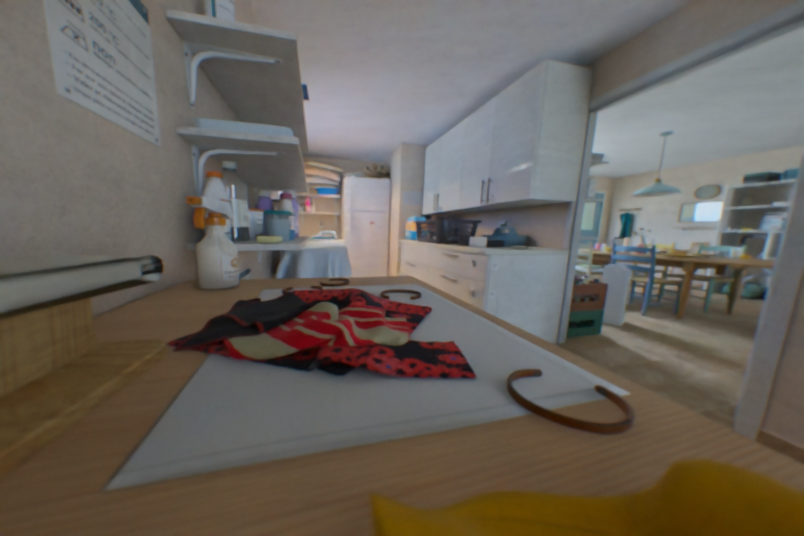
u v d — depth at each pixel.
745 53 1.672
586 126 1.695
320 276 1.613
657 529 0.081
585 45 1.516
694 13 1.212
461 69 1.761
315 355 0.233
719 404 1.282
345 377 0.205
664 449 0.144
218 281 0.490
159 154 0.508
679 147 3.462
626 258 2.779
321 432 0.149
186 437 0.144
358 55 1.639
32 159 0.280
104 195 0.375
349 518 0.106
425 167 3.269
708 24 1.169
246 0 1.168
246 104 0.900
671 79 1.334
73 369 0.192
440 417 0.162
